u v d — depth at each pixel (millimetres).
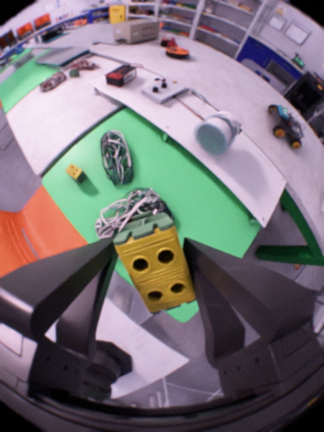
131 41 509
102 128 437
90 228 386
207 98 489
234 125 301
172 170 438
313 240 524
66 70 482
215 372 965
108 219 380
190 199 430
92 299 58
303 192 480
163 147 447
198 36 1505
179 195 428
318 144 592
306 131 584
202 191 438
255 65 617
